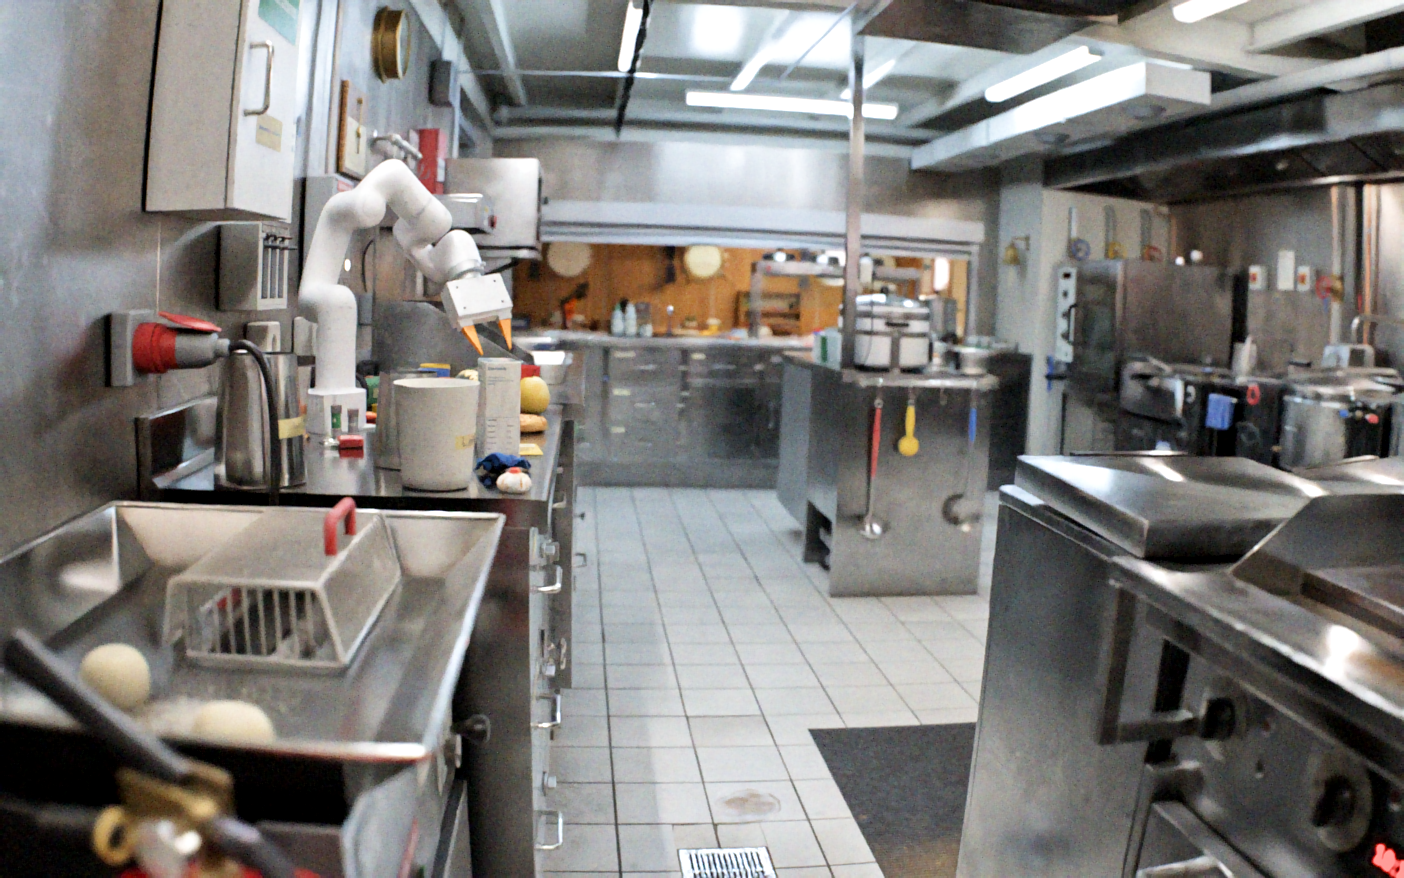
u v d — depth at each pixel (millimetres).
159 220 1432
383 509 1436
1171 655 1193
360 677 952
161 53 1332
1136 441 5647
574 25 4899
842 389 4205
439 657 871
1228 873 926
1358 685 664
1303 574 1114
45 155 1041
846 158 7129
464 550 1328
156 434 1406
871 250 7220
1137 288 5777
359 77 2725
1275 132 3994
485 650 1477
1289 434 4140
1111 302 6334
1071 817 1390
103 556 1165
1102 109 4396
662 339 6429
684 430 6536
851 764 2711
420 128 3844
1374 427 3687
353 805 732
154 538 1277
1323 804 799
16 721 597
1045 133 5161
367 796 774
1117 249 6690
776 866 2176
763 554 5003
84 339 1194
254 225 1708
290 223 2172
